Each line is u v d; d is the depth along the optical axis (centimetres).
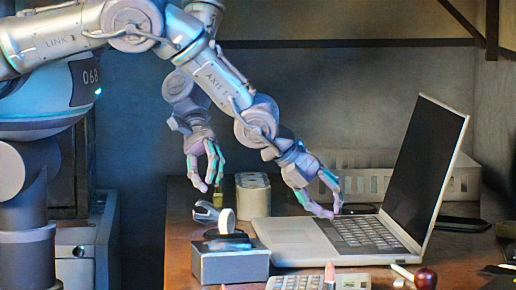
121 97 303.5
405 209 236.1
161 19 191.0
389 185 250.8
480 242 236.9
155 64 302.8
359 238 231.9
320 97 305.8
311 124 306.6
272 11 302.6
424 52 305.7
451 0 304.4
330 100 306.0
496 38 284.2
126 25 190.1
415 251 223.1
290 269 218.6
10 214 216.7
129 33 190.6
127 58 302.3
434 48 305.7
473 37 305.9
